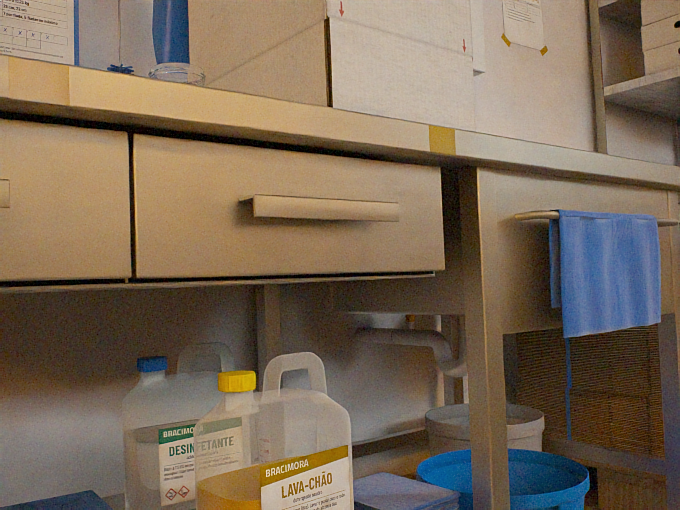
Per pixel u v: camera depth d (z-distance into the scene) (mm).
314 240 756
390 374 1693
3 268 555
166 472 983
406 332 1464
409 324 1639
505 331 943
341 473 835
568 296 958
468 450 1270
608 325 1016
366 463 1628
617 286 1045
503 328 941
